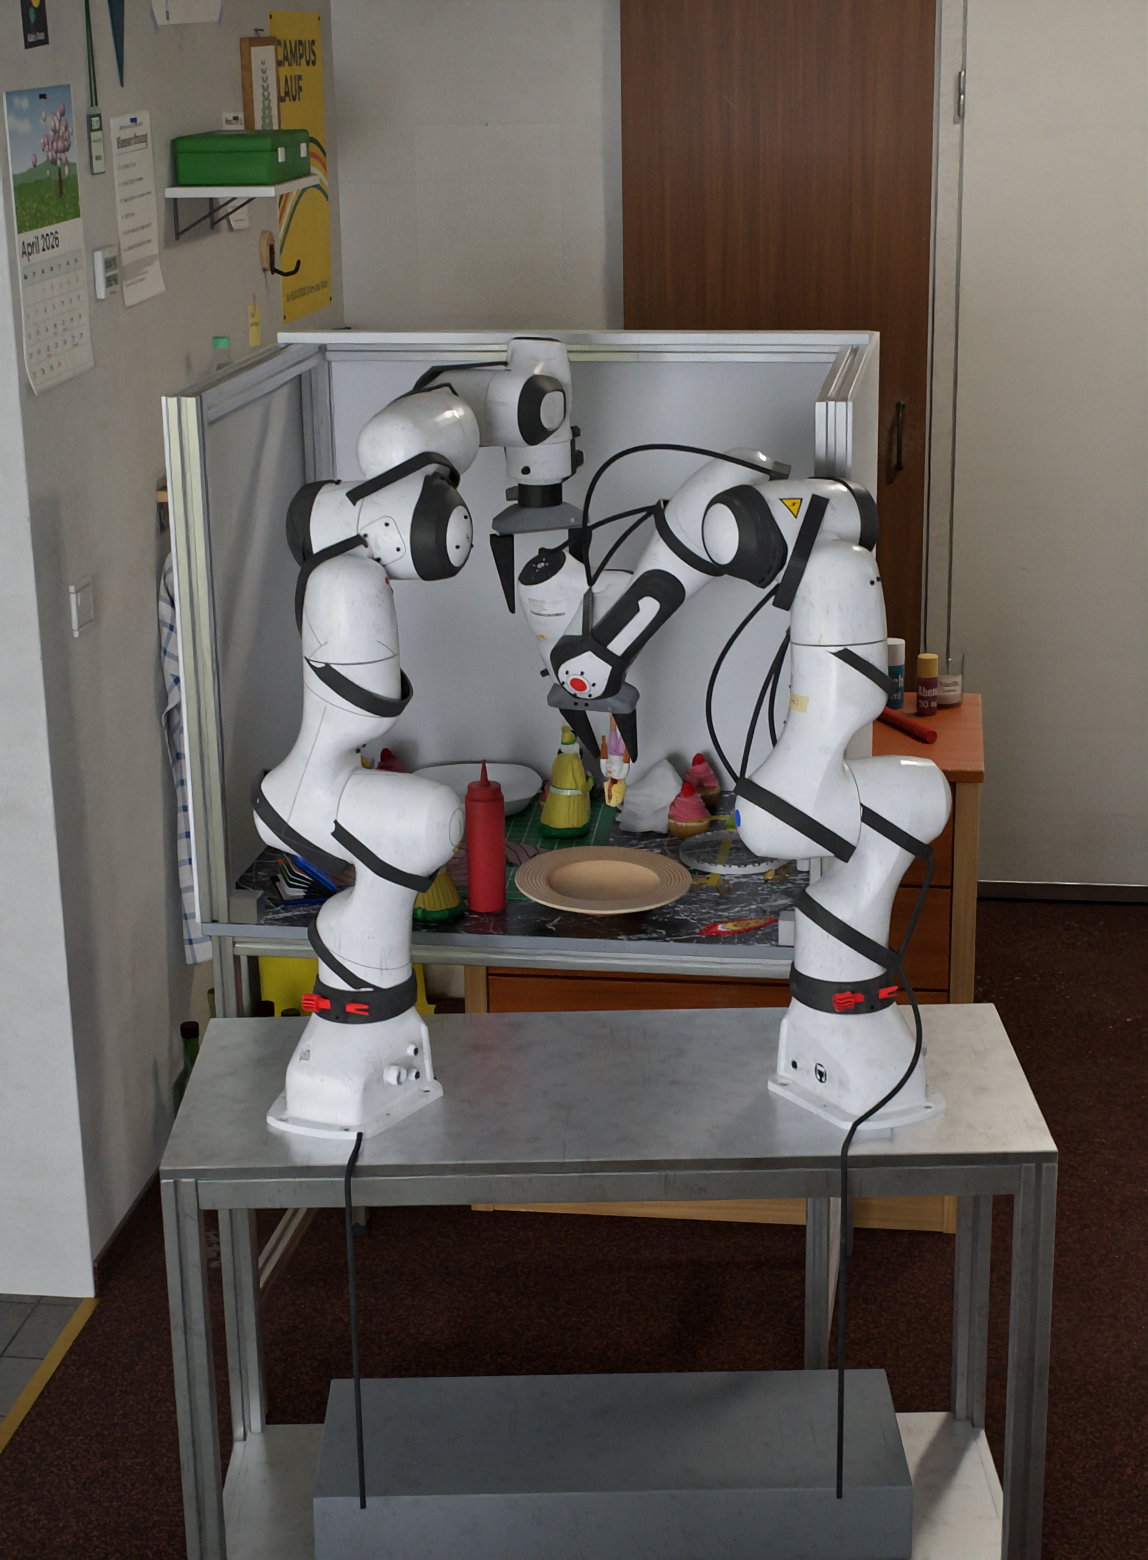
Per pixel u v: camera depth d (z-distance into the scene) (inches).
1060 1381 146.79
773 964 129.35
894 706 168.00
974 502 214.59
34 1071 154.28
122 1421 144.51
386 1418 125.64
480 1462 121.69
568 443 129.09
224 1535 117.49
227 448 135.63
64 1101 154.61
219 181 168.17
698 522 117.67
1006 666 218.40
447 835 112.12
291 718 149.80
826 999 114.95
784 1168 110.87
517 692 154.50
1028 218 207.06
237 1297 130.01
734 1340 151.98
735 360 144.74
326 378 149.16
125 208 159.07
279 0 194.74
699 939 129.79
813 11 204.16
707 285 211.85
